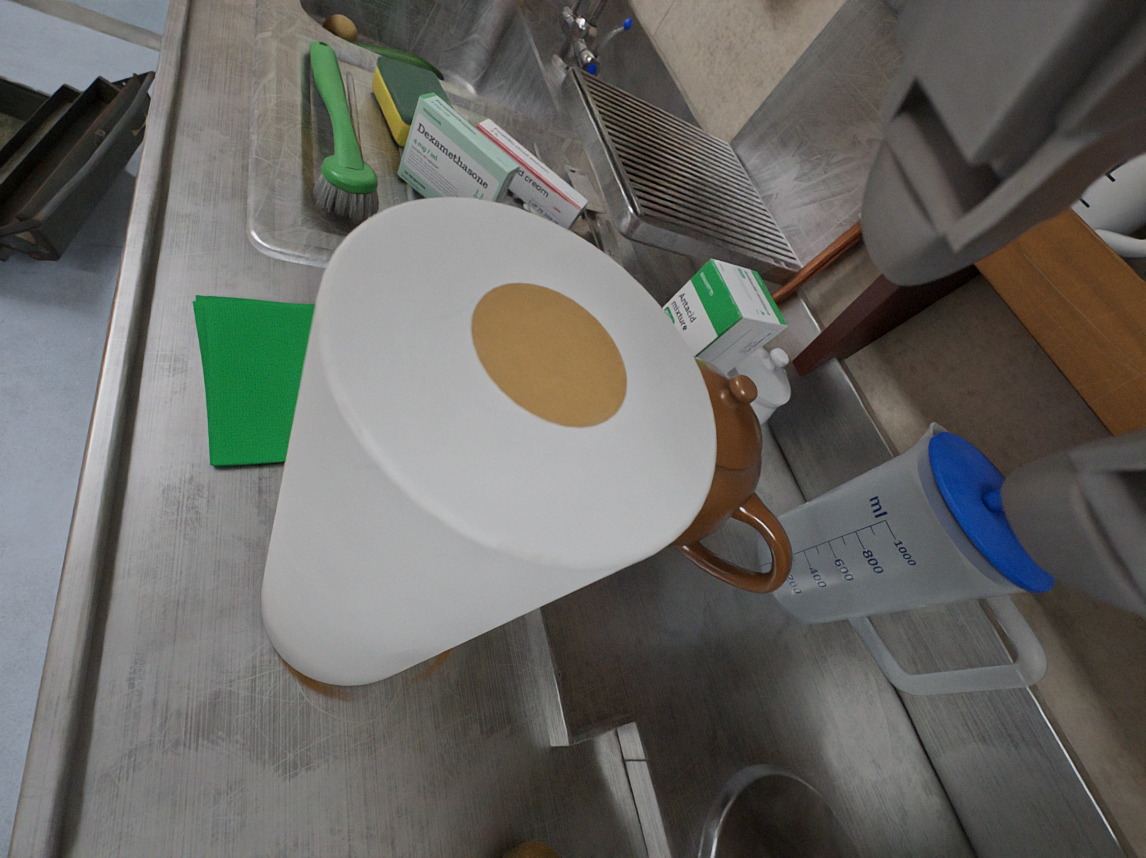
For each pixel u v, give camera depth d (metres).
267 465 0.287
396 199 0.459
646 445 0.115
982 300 0.429
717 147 0.607
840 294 0.531
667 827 0.274
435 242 0.114
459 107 0.594
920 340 0.467
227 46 0.444
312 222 0.389
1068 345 0.286
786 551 0.319
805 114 0.556
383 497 0.087
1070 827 0.357
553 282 0.128
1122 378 0.268
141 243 0.303
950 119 0.054
